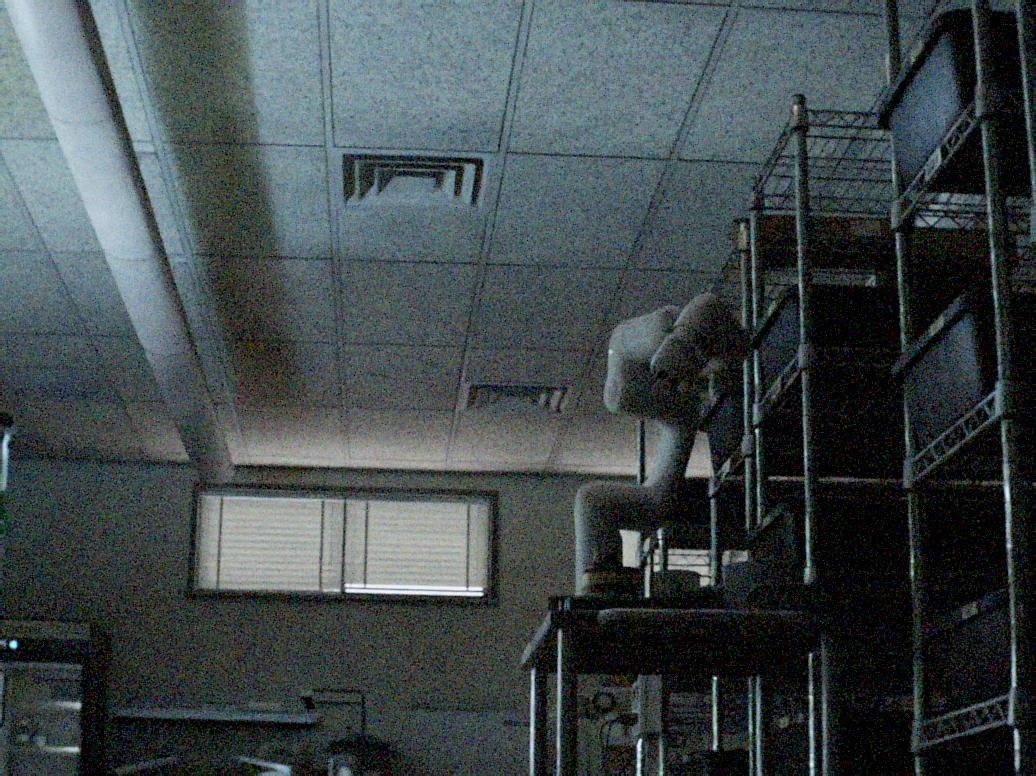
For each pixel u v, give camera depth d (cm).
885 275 448.1
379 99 619.9
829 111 353.6
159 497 1144.3
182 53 585.6
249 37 574.5
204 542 1144.8
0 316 858.5
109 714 1107.1
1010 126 252.9
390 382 961.8
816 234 423.2
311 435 1074.7
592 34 570.7
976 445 261.8
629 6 551.9
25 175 686.8
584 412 1016.1
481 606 1140.7
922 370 260.7
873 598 361.3
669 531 502.0
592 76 600.5
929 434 260.4
